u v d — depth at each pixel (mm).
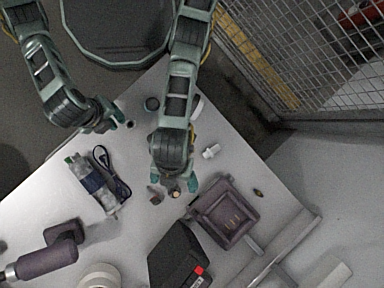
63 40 1824
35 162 1835
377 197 981
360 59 1973
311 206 1177
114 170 1024
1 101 1790
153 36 1646
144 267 1056
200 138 1063
